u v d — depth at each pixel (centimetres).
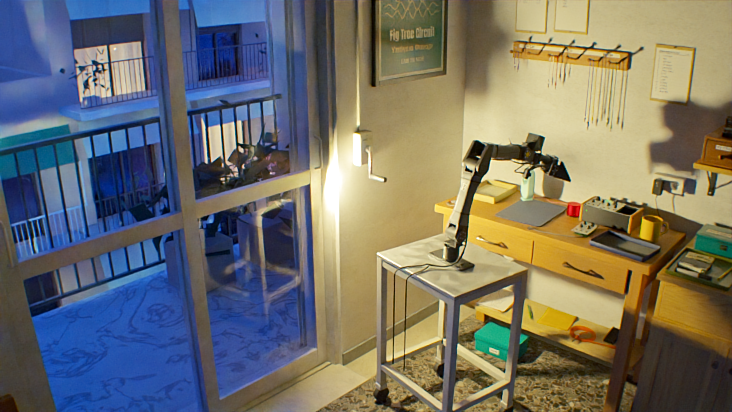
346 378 289.0
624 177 267.9
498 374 255.4
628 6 245.3
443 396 231.5
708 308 209.8
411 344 315.6
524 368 293.2
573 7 262.0
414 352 274.6
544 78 282.4
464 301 217.9
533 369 292.1
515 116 299.0
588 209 263.5
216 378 247.7
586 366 292.4
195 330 235.9
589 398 269.1
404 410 266.5
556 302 310.5
